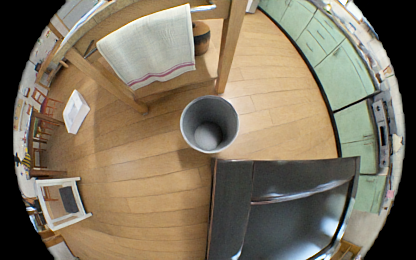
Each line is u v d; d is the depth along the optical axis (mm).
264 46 1074
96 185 816
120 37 190
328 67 719
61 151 841
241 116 935
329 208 187
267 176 190
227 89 968
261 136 914
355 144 587
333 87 758
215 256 163
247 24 1145
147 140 896
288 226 185
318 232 175
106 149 876
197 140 894
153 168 865
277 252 172
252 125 926
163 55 325
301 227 182
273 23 1196
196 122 820
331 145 914
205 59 754
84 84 992
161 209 816
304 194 190
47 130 874
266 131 921
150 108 935
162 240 765
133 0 127
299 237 177
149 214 804
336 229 168
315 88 1014
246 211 180
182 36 271
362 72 298
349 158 196
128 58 273
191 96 954
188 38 282
